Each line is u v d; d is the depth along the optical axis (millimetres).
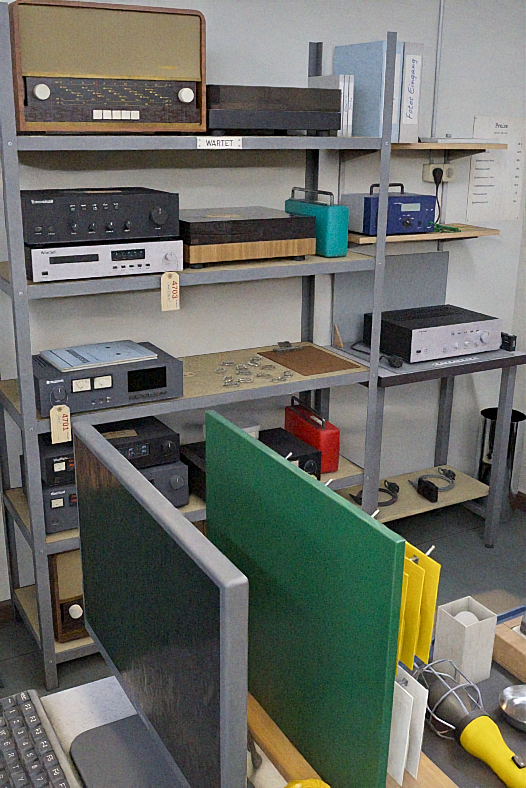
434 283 3406
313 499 869
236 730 708
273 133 2898
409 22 3036
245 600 673
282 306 3117
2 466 2758
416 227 3010
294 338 3183
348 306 3227
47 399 2304
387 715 812
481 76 3264
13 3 2029
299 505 897
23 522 2558
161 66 2245
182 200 2805
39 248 2203
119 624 943
